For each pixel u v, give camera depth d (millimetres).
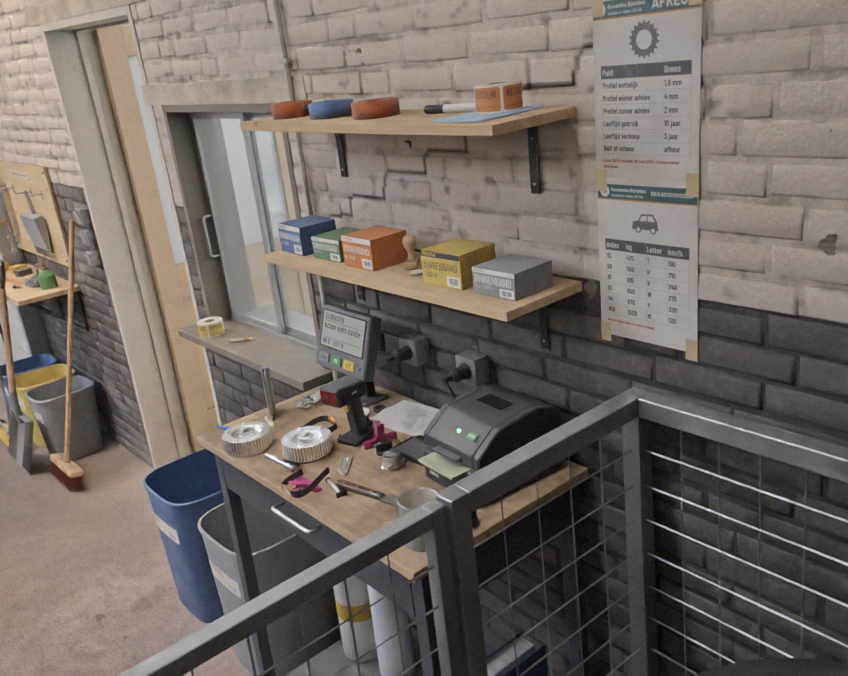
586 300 1703
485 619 2354
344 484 1857
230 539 2917
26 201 4414
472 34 1727
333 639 2874
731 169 1379
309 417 2246
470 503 1355
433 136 1911
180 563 3070
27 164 4330
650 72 1437
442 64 1825
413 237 1918
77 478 4199
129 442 4546
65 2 3314
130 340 4088
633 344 1645
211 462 3321
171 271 4101
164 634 3102
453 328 2067
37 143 4157
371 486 1862
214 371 3334
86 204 3900
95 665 2996
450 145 1876
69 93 3705
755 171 1350
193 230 3092
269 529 3008
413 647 2546
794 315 1373
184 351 4227
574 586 1921
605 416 1543
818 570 1487
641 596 1755
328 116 1929
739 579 1623
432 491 1631
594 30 1497
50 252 4412
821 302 1331
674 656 1829
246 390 3152
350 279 1949
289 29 2222
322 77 2171
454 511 1333
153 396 4219
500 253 1858
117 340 4164
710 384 1535
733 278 1437
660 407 1561
